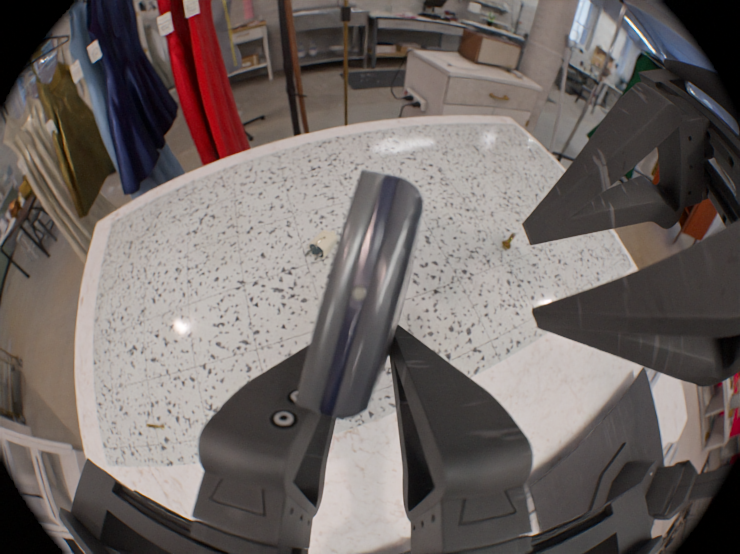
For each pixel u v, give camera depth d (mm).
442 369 73
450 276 461
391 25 2251
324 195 538
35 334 964
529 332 416
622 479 207
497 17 2548
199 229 493
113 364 344
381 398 365
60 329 1055
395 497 296
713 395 744
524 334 415
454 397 60
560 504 233
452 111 1059
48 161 424
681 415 288
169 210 520
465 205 544
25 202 429
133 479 248
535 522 254
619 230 1707
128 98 459
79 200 567
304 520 50
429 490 67
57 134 334
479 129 714
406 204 51
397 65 2976
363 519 278
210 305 418
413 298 439
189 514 244
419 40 2974
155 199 541
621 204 60
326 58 2590
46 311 1091
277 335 401
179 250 468
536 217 75
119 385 328
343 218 511
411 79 1164
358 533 266
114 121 438
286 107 2220
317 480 68
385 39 2878
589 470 253
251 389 58
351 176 568
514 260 484
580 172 60
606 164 51
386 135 655
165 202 534
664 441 269
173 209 521
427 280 456
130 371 345
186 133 2092
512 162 642
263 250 472
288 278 447
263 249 473
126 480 241
